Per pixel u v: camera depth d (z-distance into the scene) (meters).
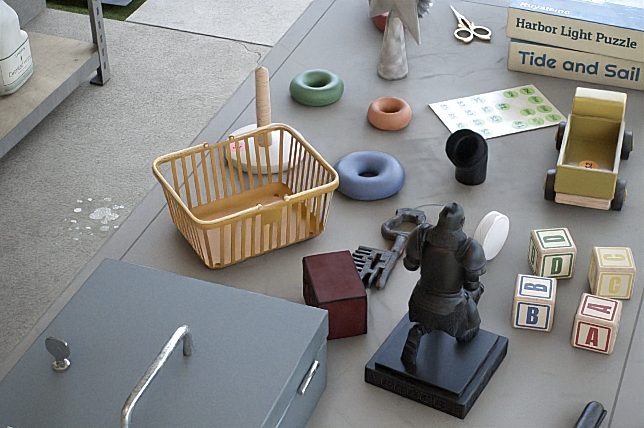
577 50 1.594
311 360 1.083
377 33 1.733
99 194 2.703
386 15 1.699
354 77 1.631
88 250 2.539
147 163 2.803
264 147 1.467
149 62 3.191
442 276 1.085
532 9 1.592
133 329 1.083
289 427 1.061
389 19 1.586
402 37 1.602
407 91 1.600
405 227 1.357
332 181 1.410
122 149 2.852
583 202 1.354
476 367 1.135
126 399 0.964
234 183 1.383
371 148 1.489
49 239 2.570
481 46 1.699
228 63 3.184
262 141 1.463
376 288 1.264
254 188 1.399
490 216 1.284
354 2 1.813
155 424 0.988
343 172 1.405
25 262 2.507
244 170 1.445
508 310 1.241
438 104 1.568
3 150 2.723
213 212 1.376
